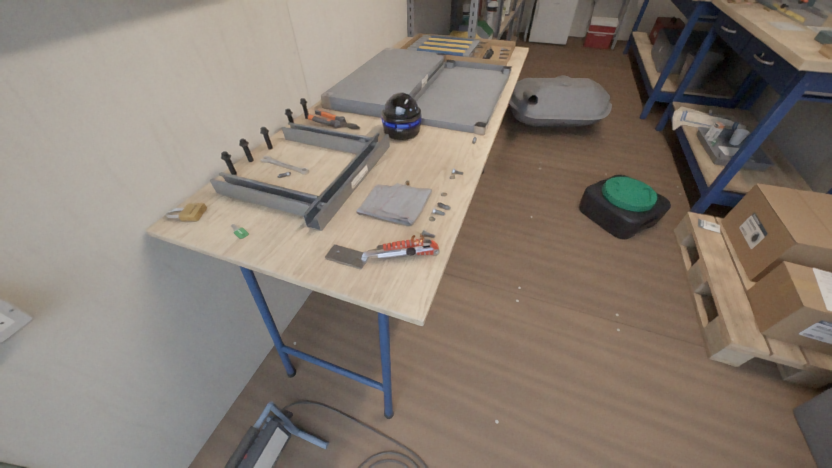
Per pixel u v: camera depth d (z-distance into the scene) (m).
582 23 4.487
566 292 1.570
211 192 0.863
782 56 1.372
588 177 2.228
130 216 0.739
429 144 1.022
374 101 1.137
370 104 1.133
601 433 1.150
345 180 0.881
